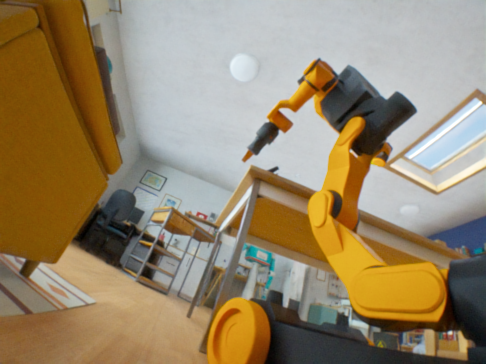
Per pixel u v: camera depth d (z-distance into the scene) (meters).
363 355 0.191
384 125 0.575
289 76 2.127
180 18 2.064
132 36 2.465
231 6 1.775
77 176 0.405
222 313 0.470
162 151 4.485
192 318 1.131
